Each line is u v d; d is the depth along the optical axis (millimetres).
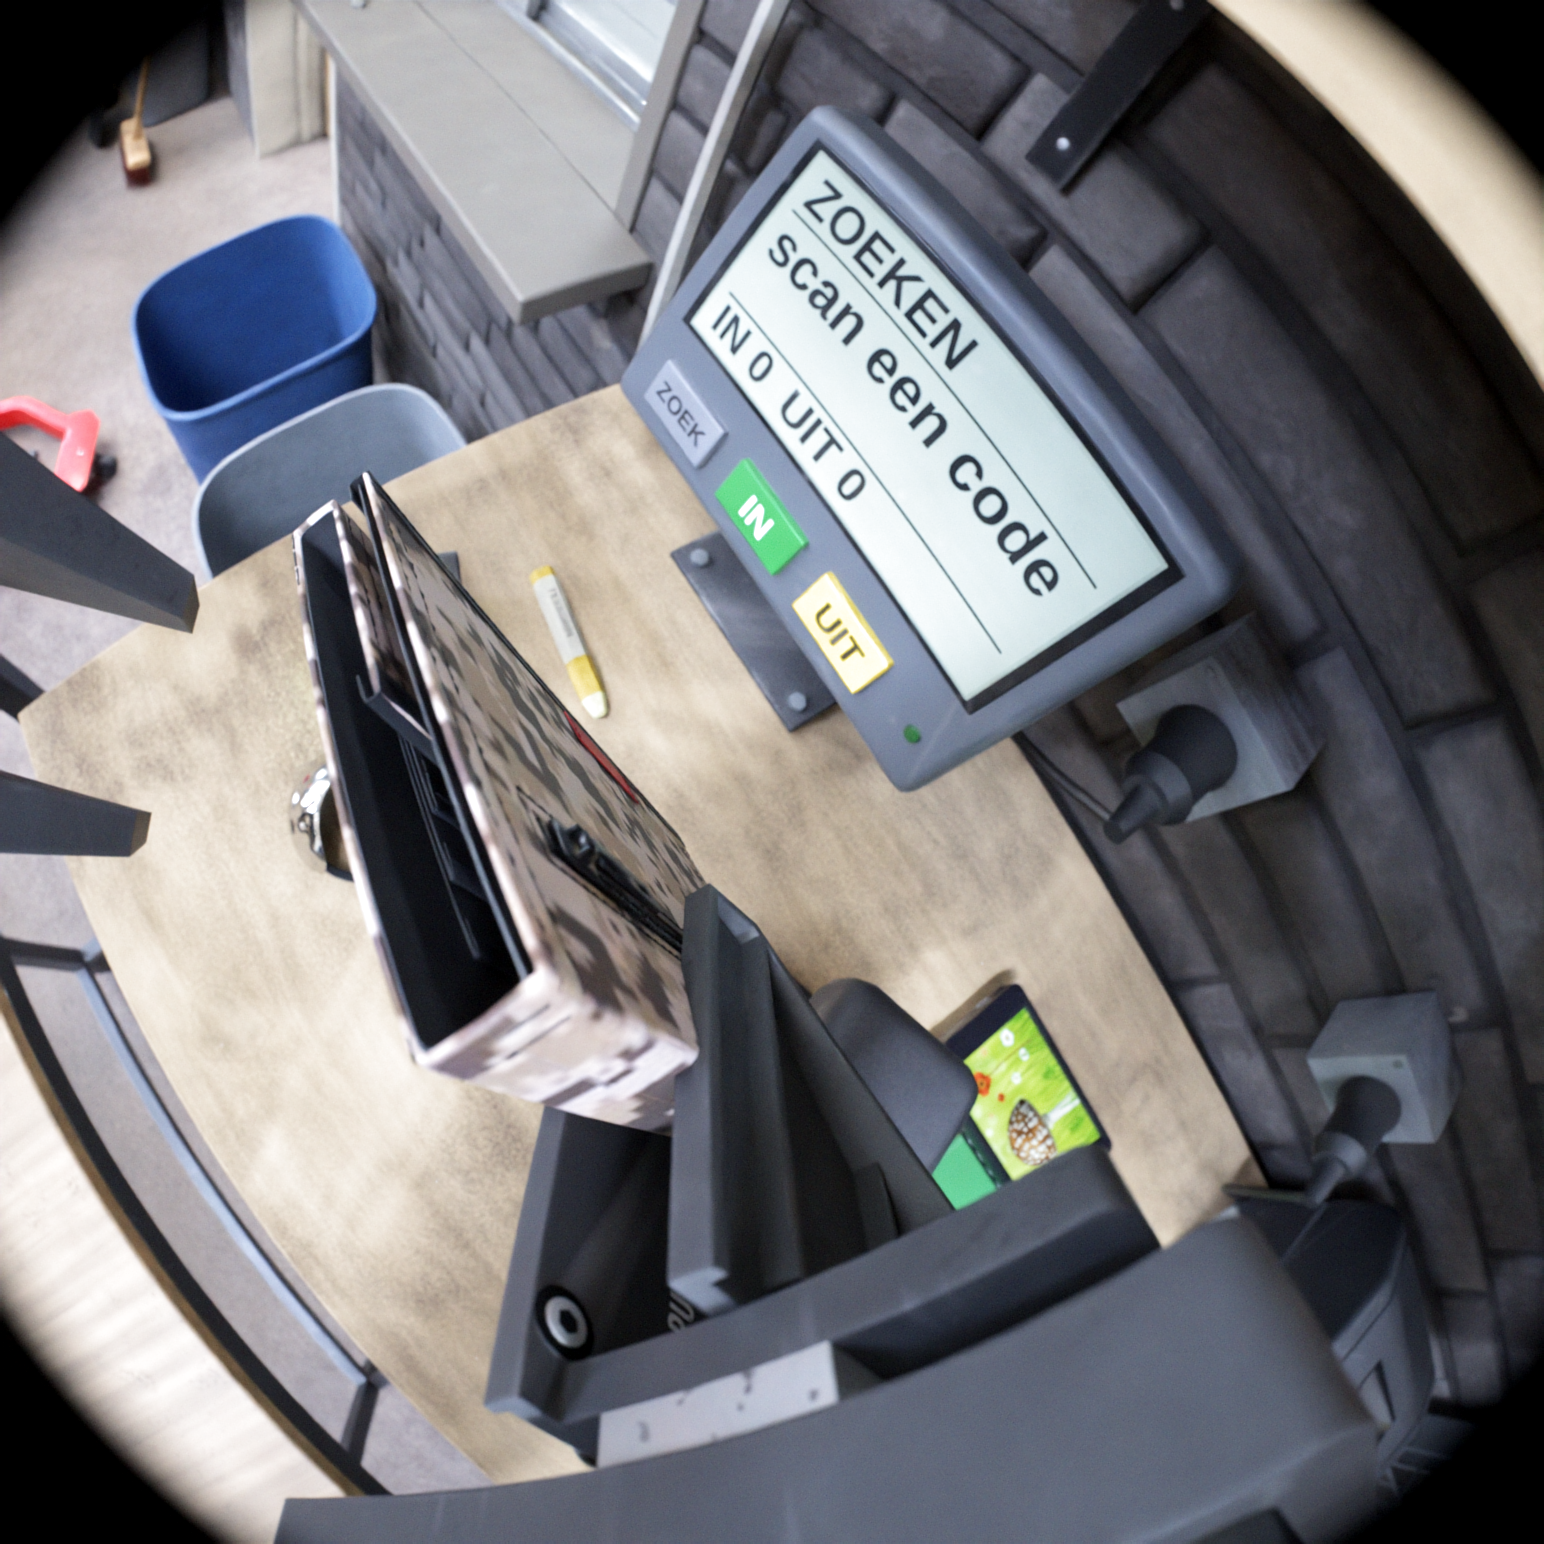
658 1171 103
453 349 978
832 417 295
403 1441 1017
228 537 949
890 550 304
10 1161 233
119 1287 239
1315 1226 394
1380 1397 295
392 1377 305
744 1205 75
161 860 334
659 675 444
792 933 433
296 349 1238
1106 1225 52
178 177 1415
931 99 308
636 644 444
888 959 447
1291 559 312
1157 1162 471
